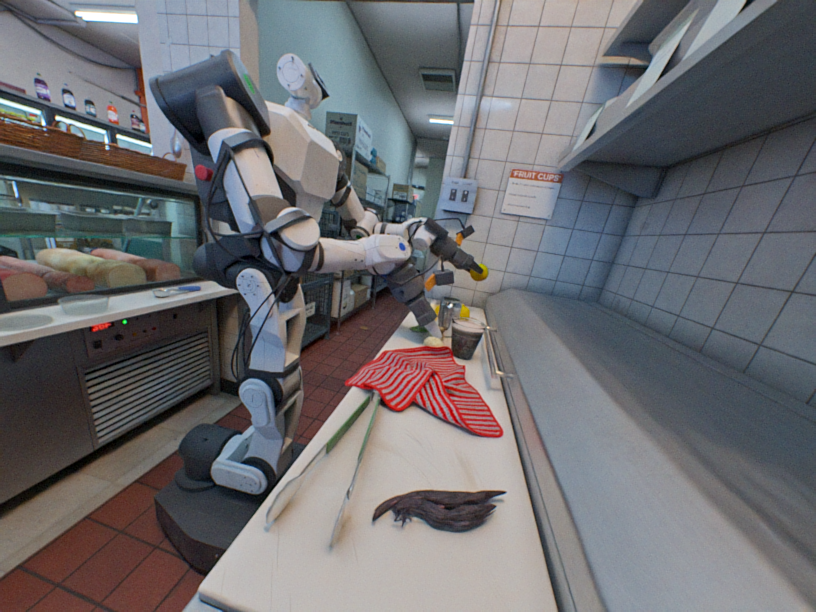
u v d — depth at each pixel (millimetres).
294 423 1016
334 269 584
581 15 952
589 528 245
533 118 1055
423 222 1036
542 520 306
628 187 963
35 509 1026
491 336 898
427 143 6335
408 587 236
